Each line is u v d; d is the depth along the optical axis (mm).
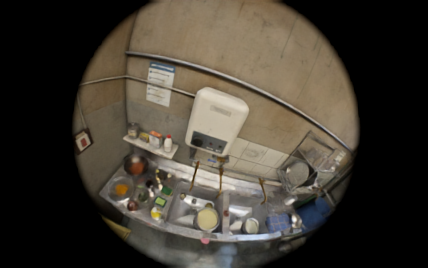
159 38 483
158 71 592
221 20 426
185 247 885
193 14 409
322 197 1290
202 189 991
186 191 1042
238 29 447
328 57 419
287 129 735
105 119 543
